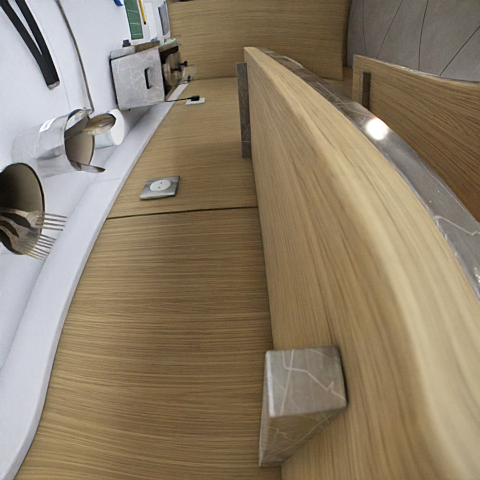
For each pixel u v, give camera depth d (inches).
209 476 10.24
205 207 24.37
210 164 29.87
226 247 20.78
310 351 3.63
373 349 2.52
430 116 15.18
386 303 2.30
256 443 11.45
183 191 26.43
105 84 28.76
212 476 10.24
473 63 40.89
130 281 19.07
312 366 3.47
